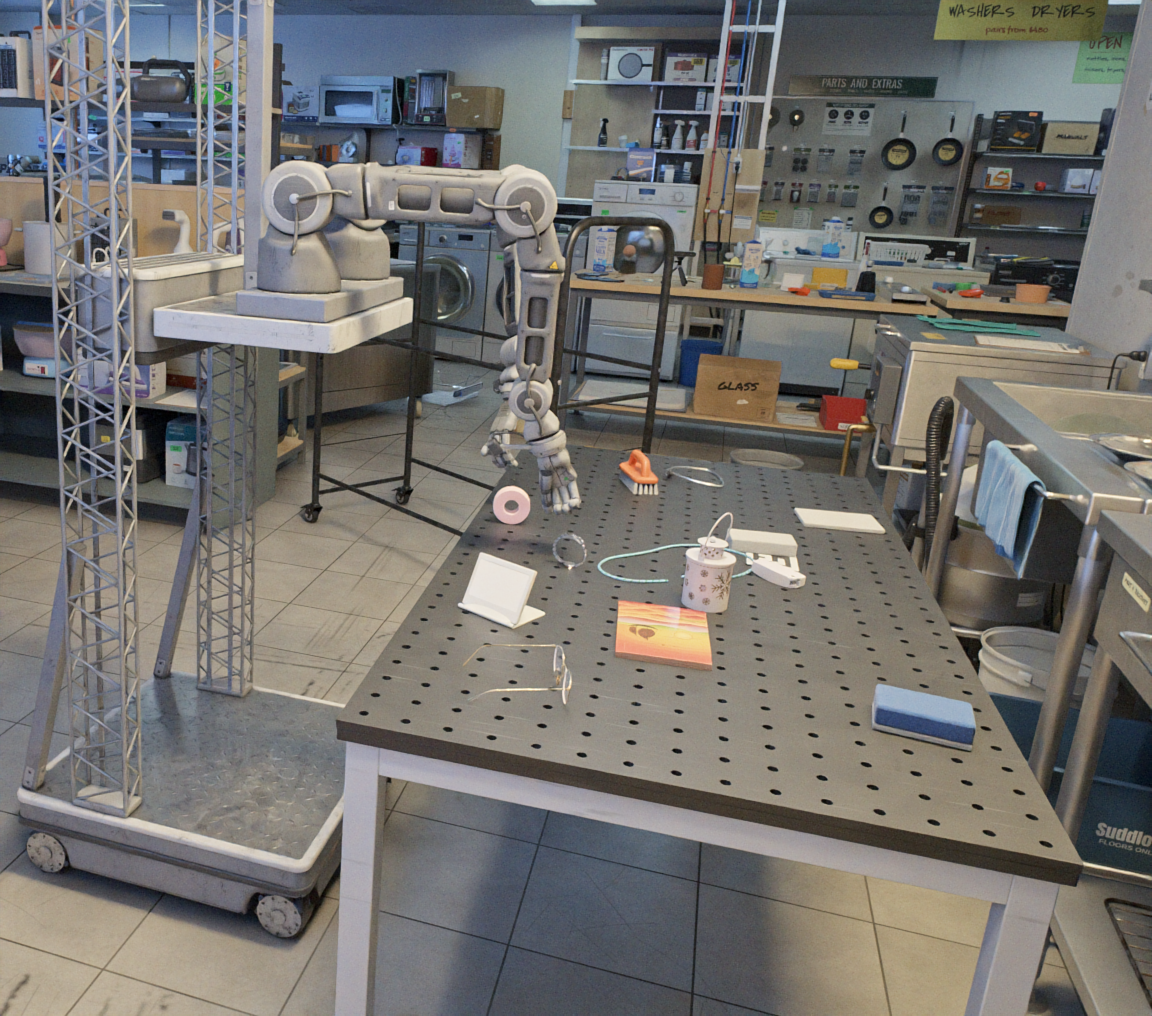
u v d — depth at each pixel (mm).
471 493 4769
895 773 1234
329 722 2382
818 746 1286
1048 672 2535
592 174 10248
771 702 1390
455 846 2267
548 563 1850
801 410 5887
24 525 4093
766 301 5311
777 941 2029
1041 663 2786
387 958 1936
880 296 5482
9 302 4781
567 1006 1845
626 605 1657
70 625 1971
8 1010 1778
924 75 9268
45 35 1645
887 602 1748
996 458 2162
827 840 1165
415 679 1406
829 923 2086
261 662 3059
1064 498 1844
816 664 1507
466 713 1324
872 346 7097
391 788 2468
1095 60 8854
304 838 1968
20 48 4240
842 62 9438
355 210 1693
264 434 4402
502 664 1461
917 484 4125
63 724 2677
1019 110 8775
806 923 2083
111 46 1619
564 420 5841
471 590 1643
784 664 1502
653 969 1942
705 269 5430
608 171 10195
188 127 11548
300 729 2347
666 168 9788
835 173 9657
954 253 7367
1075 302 4063
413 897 2102
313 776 2169
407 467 4497
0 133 11991
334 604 3489
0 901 2035
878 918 2107
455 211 1700
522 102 10383
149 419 4241
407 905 2078
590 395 5861
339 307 1748
